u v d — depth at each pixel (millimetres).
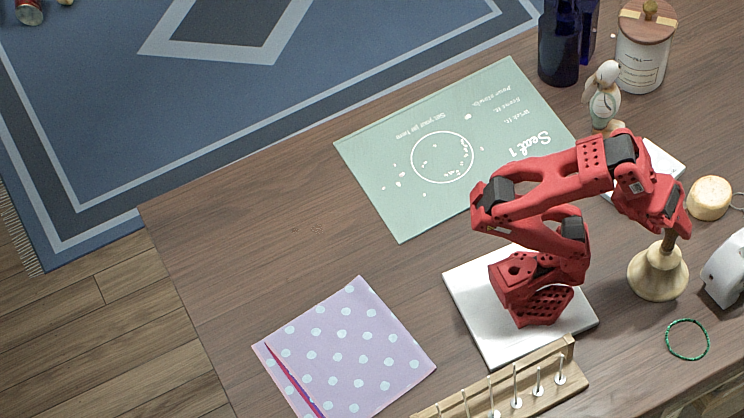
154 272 2076
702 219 1027
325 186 1061
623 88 1102
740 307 986
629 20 1020
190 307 1001
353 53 2317
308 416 944
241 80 2289
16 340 2014
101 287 2063
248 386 962
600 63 1125
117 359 1990
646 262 962
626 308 989
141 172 2183
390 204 1046
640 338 974
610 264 1011
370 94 2263
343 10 2374
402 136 1084
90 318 2032
